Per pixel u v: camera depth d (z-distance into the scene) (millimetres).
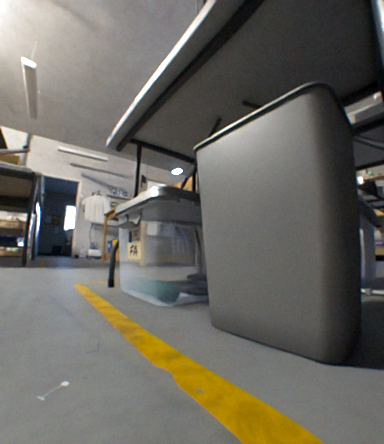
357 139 398
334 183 236
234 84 604
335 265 227
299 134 261
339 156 247
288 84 587
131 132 841
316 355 228
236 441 130
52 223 6929
